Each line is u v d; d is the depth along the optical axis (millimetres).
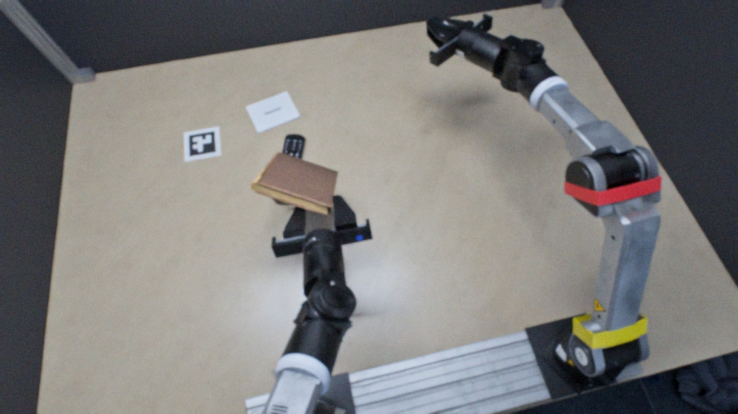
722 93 774
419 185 919
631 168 494
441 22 758
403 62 1081
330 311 442
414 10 1107
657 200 502
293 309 797
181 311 794
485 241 862
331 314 439
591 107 1020
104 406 720
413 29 1135
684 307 804
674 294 815
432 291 815
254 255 845
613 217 496
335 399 683
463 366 716
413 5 1091
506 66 654
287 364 387
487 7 1155
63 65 979
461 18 1156
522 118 1003
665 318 794
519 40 650
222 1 956
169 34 1002
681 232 874
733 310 802
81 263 834
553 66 1079
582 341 593
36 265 787
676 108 879
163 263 836
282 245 570
